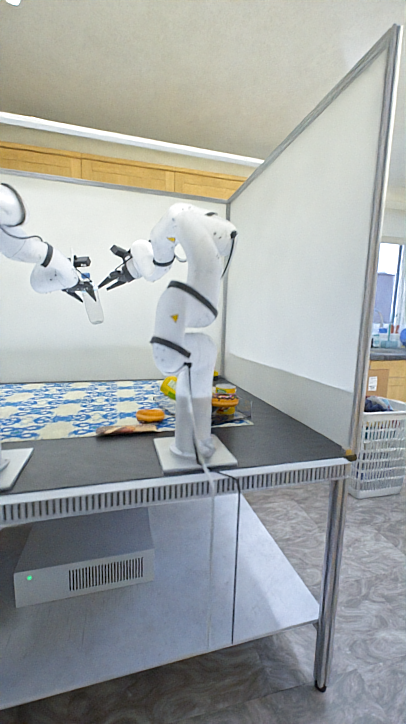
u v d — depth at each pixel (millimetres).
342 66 1490
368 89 797
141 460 774
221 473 712
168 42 1387
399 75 1534
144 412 1003
